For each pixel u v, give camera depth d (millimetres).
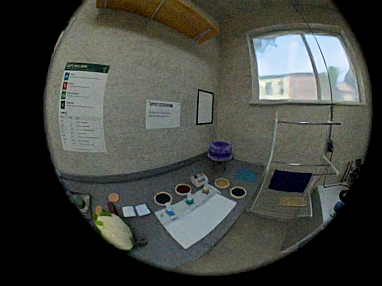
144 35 492
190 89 892
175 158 765
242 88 1030
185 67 833
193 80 916
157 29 561
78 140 166
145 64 552
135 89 518
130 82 485
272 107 804
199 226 213
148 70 577
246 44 979
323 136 405
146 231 106
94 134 282
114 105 409
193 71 910
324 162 330
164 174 625
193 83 917
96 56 247
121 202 198
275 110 783
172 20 563
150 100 608
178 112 796
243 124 1005
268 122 824
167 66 694
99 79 304
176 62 755
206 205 364
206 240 132
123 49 398
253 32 946
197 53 937
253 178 605
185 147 854
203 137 1042
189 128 893
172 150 747
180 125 816
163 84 683
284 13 538
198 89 955
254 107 932
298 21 446
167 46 667
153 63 600
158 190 428
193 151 930
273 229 303
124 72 442
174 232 154
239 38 1039
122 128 450
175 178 603
